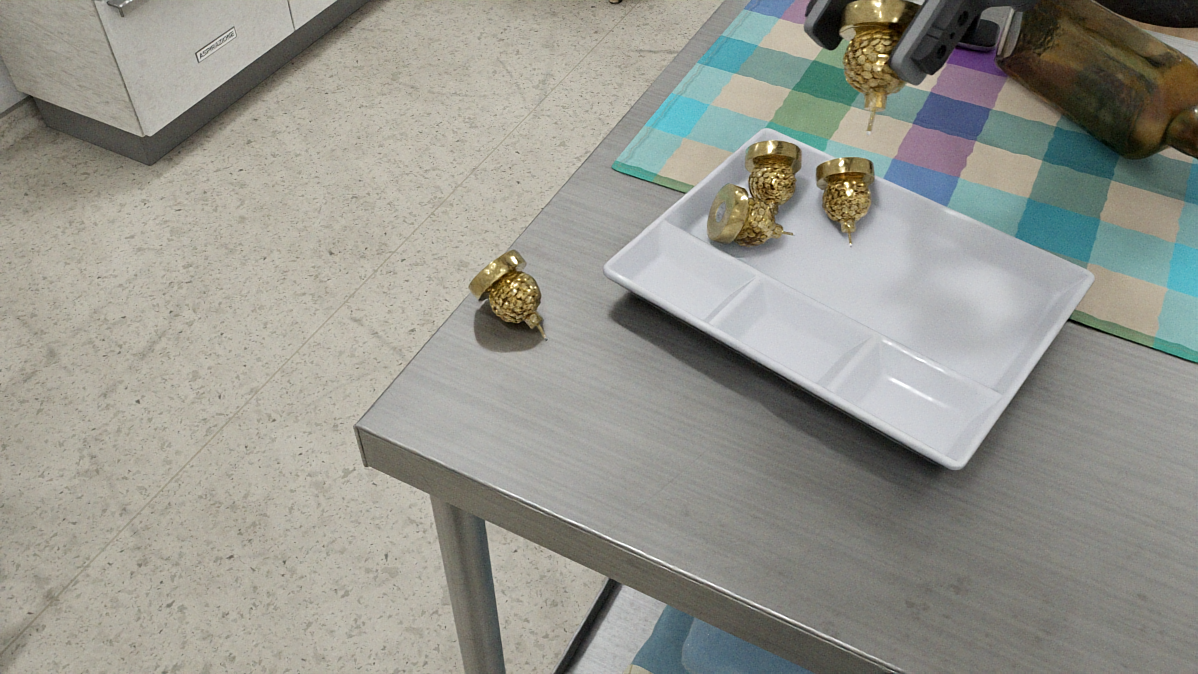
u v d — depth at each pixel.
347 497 1.636
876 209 0.704
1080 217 0.717
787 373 0.588
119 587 1.527
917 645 0.503
